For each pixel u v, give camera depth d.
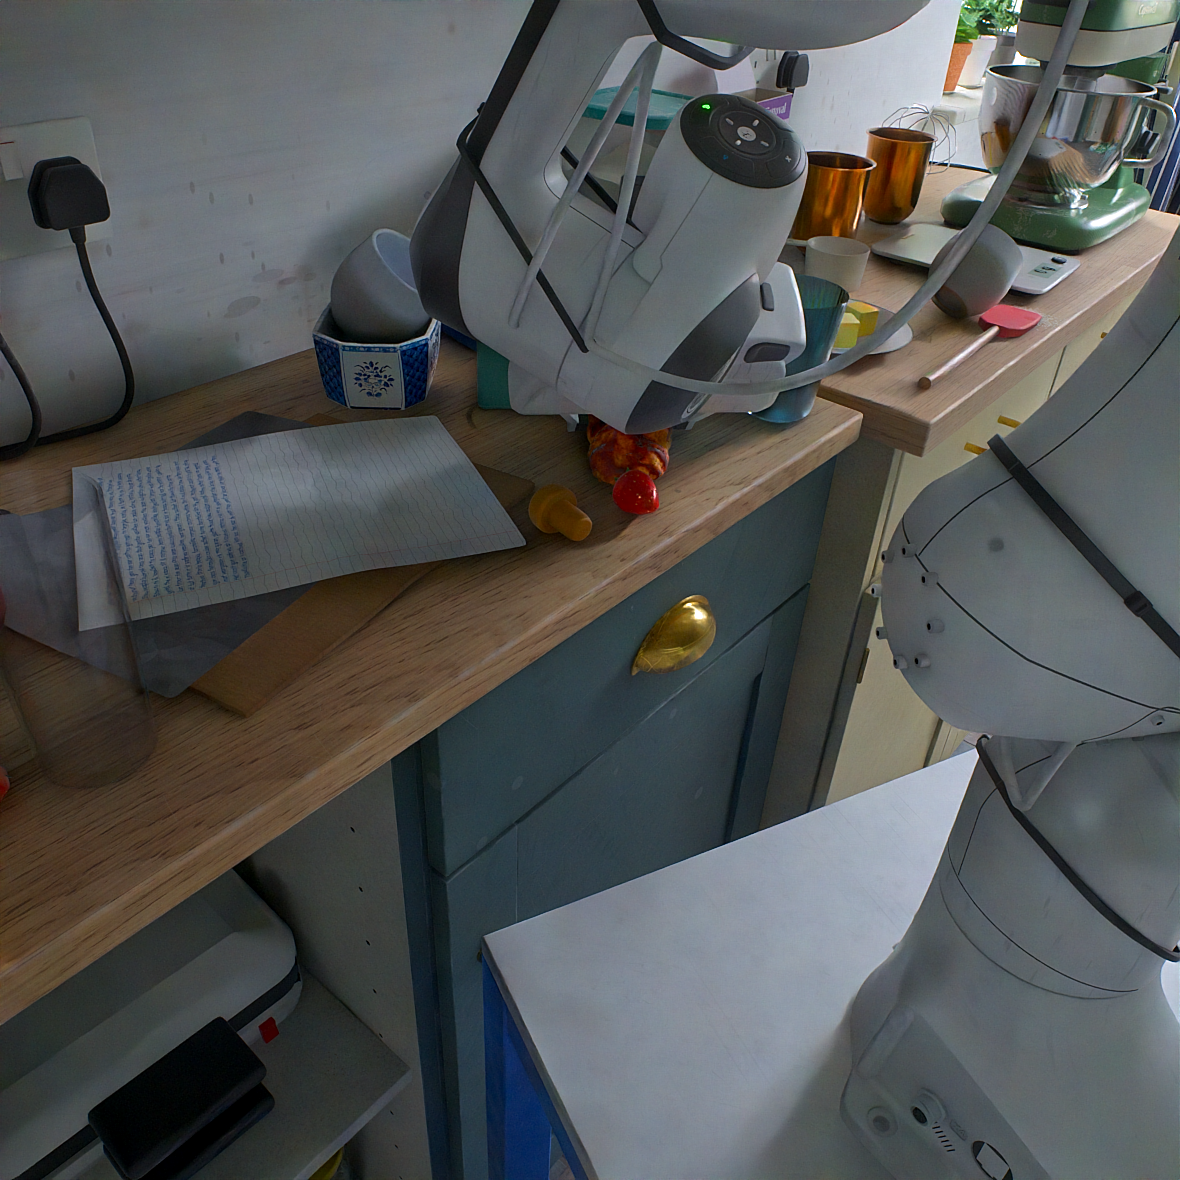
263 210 0.858
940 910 0.500
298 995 0.842
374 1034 0.852
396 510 0.710
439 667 0.583
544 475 0.772
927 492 0.371
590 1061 0.567
